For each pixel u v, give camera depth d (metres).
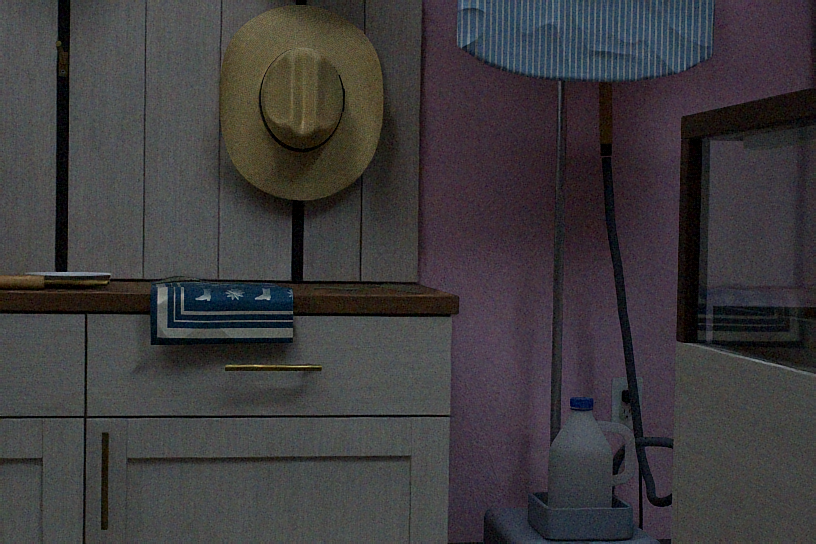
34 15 2.805
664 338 3.047
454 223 2.969
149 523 2.455
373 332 2.495
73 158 2.825
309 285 2.817
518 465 3.007
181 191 2.860
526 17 2.613
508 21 2.609
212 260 2.874
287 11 2.871
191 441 2.453
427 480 2.518
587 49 2.636
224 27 2.861
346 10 2.897
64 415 2.419
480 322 2.984
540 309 3.003
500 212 2.983
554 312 2.837
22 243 2.816
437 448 2.519
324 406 2.486
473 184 2.972
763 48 3.058
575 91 2.998
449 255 2.969
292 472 2.489
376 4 2.906
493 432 2.997
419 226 2.958
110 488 2.435
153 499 2.454
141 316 2.433
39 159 2.815
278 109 2.764
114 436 2.433
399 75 2.918
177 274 2.864
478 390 2.989
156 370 2.440
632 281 3.032
